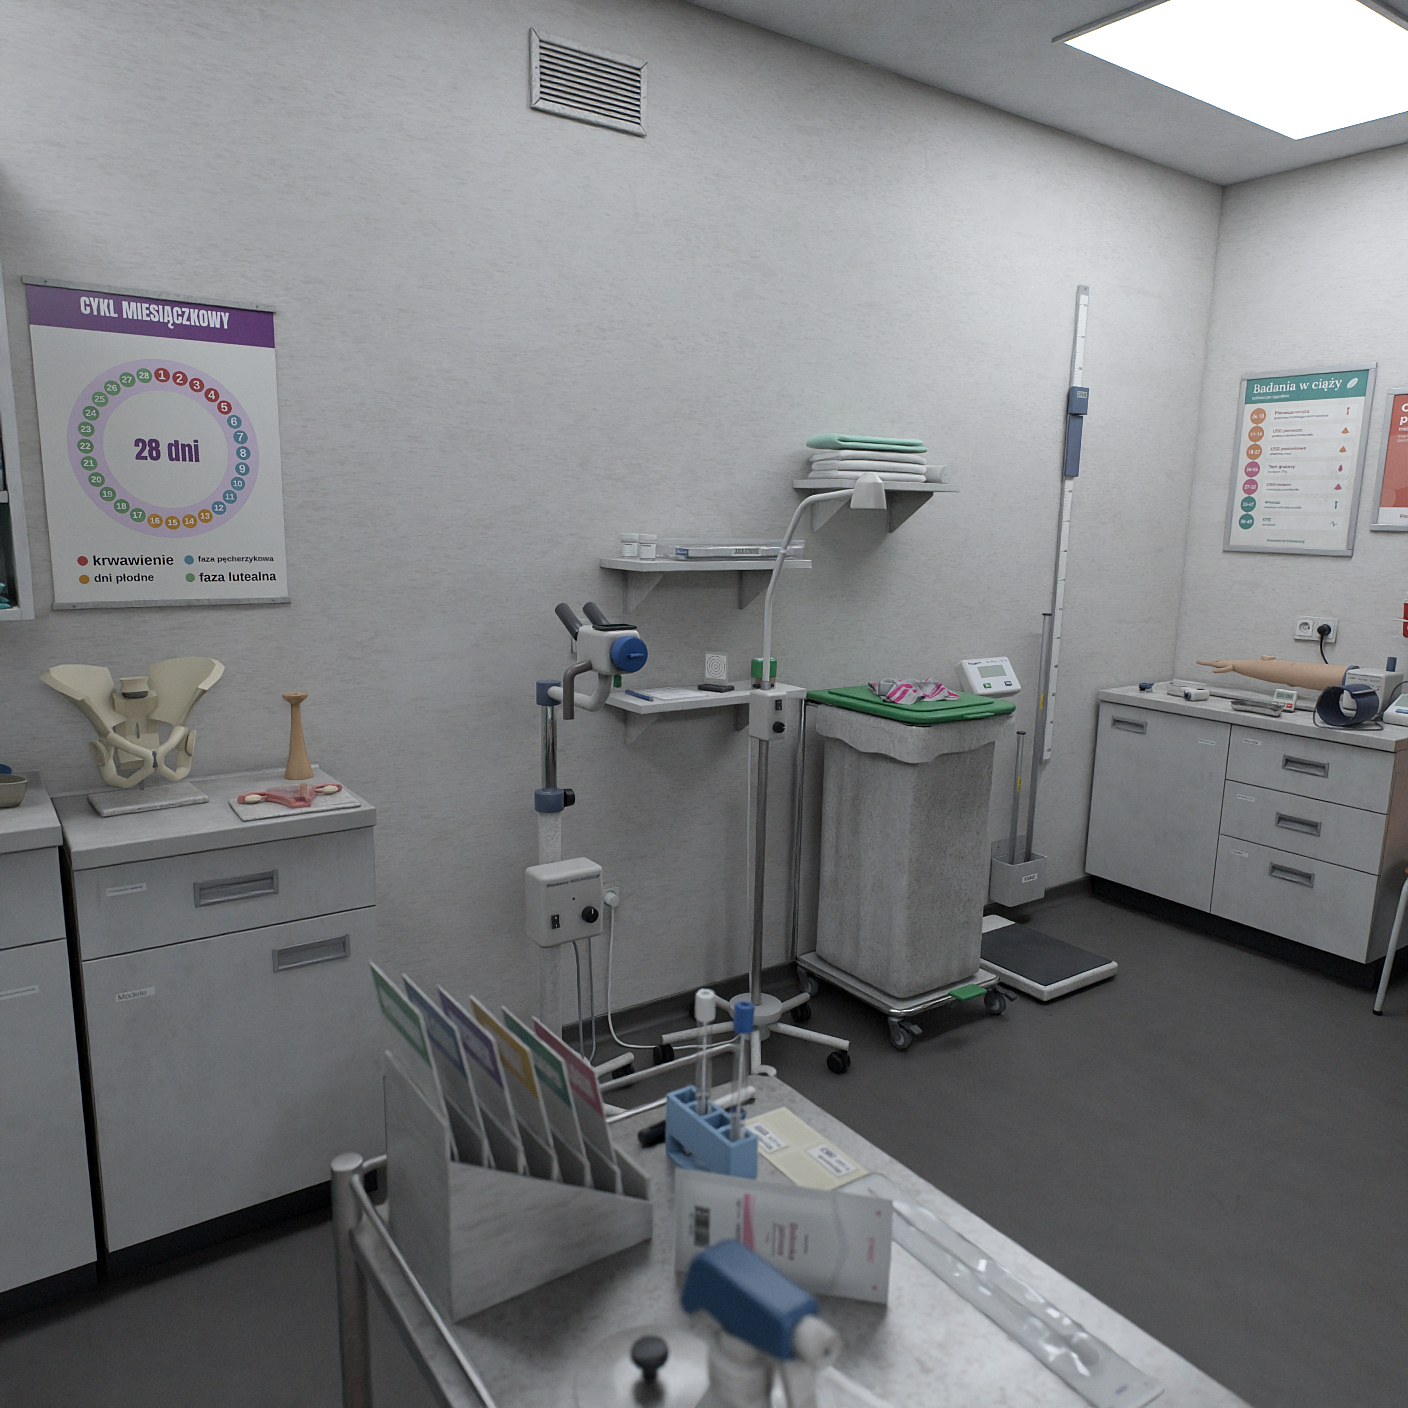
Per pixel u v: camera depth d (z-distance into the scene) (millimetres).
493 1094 800
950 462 3343
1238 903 3598
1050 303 3485
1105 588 3902
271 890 1974
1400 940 3409
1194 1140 2515
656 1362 591
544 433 2550
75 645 2068
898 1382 718
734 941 3157
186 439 2116
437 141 2299
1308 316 3713
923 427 3252
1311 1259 2118
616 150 2537
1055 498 3659
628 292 2616
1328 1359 1866
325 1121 2107
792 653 3103
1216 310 3972
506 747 2629
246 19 2059
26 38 1874
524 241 2445
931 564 3369
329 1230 2140
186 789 2085
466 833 2605
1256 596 3948
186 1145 1961
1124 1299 1998
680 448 2773
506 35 2346
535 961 2777
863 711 2877
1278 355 3806
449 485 2439
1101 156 3509
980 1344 752
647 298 2648
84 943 1809
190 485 2133
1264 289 3825
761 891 2767
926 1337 758
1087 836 4093
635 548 2667
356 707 2400
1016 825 3734
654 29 2542
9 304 1922
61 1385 1753
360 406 2298
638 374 2668
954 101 3110
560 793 2323
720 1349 508
